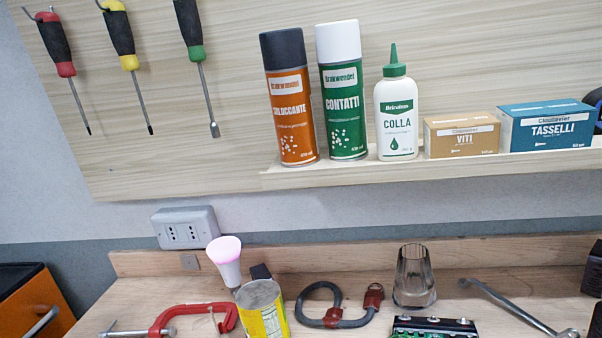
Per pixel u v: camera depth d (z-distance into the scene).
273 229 0.808
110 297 0.835
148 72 0.648
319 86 0.625
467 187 0.712
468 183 0.708
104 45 0.636
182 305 0.749
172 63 0.636
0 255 0.941
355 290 0.753
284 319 0.638
